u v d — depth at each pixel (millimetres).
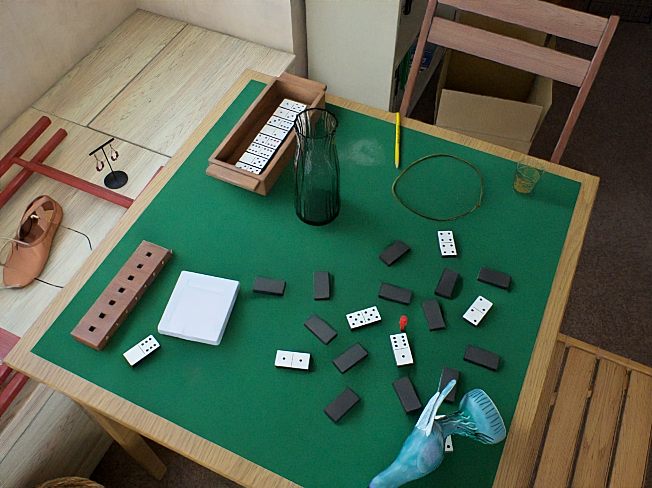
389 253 993
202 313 922
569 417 1094
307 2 1638
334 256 1001
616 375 1141
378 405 853
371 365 888
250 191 1083
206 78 1675
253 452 816
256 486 791
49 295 1273
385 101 1790
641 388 1126
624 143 2147
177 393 865
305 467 804
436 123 1827
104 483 1482
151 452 1372
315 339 913
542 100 1783
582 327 1724
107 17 1770
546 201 1067
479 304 937
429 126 1179
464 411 792
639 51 2448
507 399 857
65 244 1349
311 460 810
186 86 1656
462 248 1009
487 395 790
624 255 1867
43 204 1391
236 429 834
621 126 2197
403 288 954
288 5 1617
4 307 1257
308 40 1739
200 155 1135
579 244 1014
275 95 1216
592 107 2256
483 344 907
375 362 891
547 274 978
